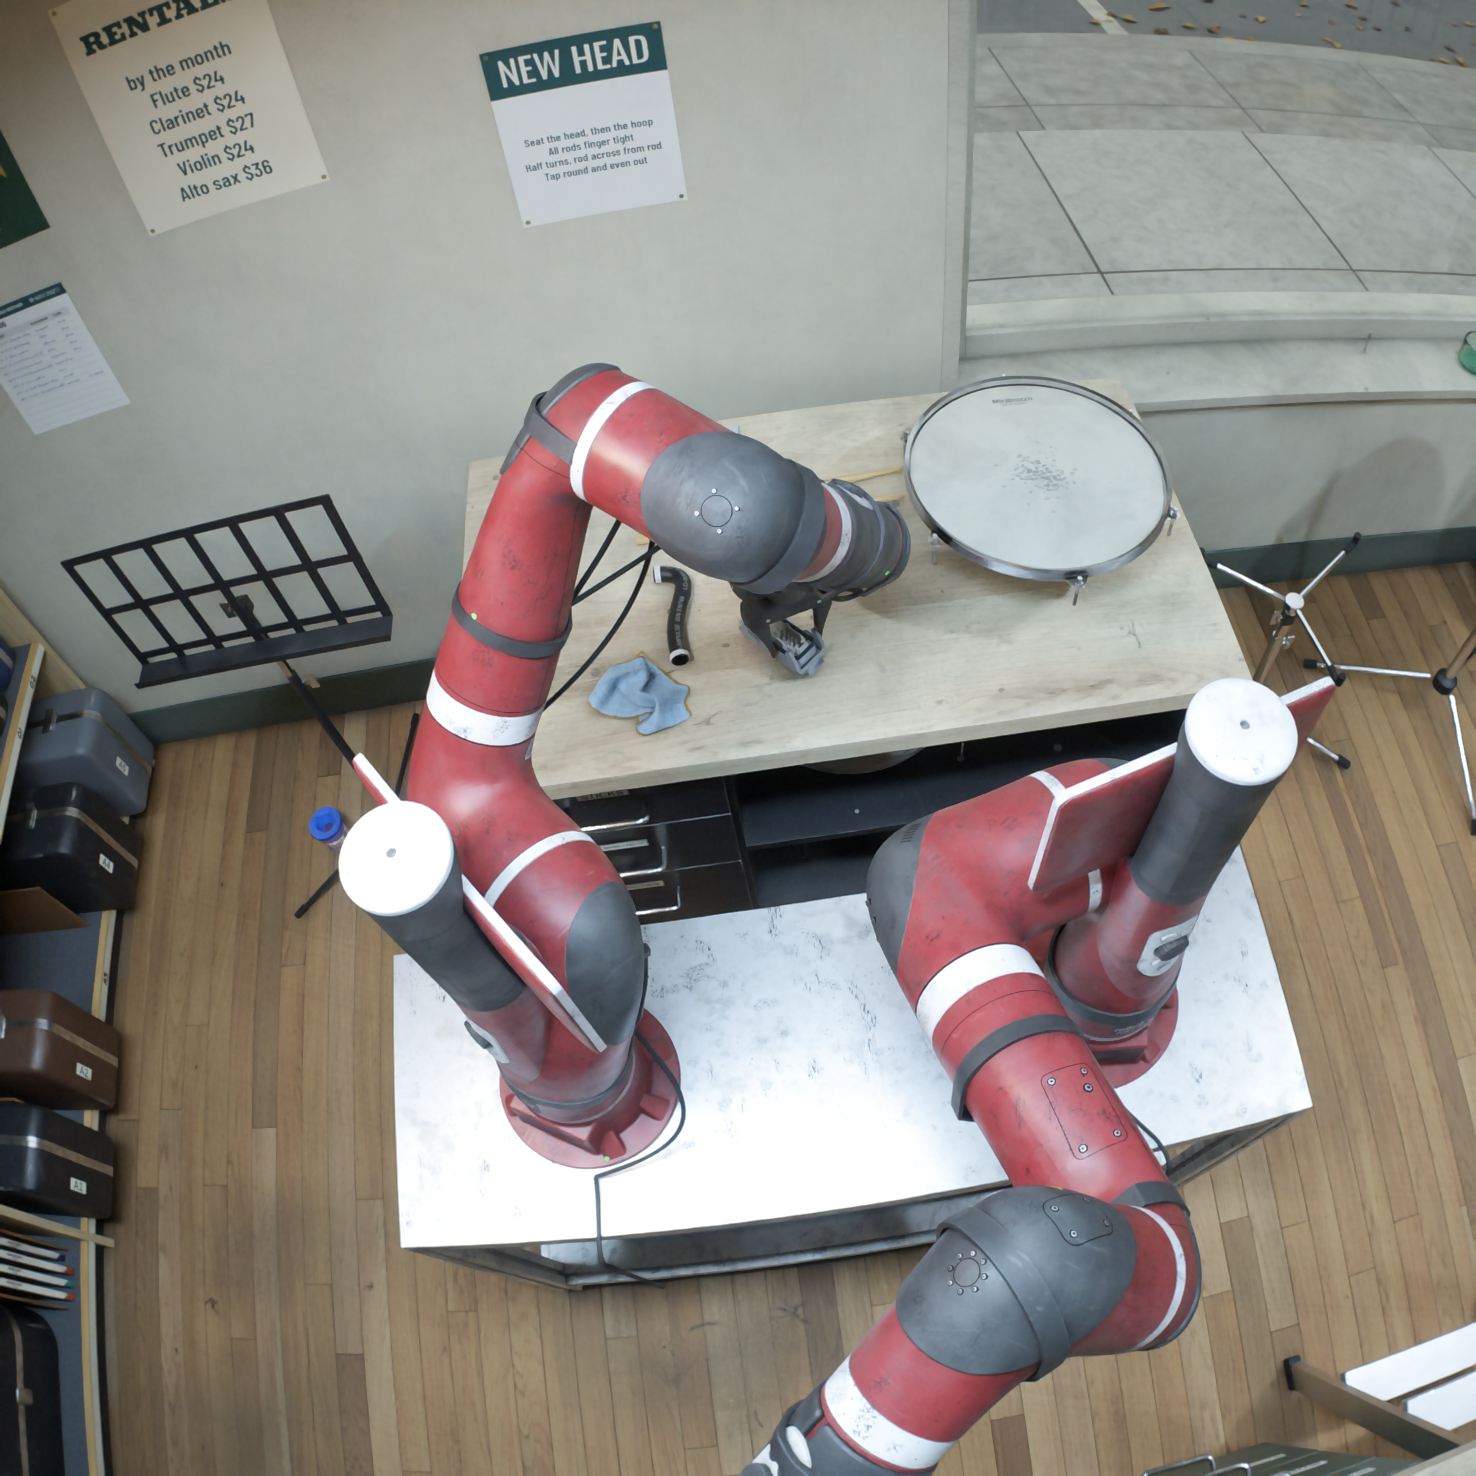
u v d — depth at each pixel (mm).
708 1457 1656
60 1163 1683
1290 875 2096
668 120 1386
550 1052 995
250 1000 2149
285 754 2447
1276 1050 1189
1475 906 2009
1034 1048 799
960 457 1516
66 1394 1628
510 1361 1762
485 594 913
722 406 1872
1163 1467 1338
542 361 1737
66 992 2073
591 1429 1692
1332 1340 1629
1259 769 704
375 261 1516
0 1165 1603
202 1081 2063
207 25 1118
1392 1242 1702
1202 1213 1790
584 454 823
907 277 1671
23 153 1194
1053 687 1498
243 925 2237
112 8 1051
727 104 1375
